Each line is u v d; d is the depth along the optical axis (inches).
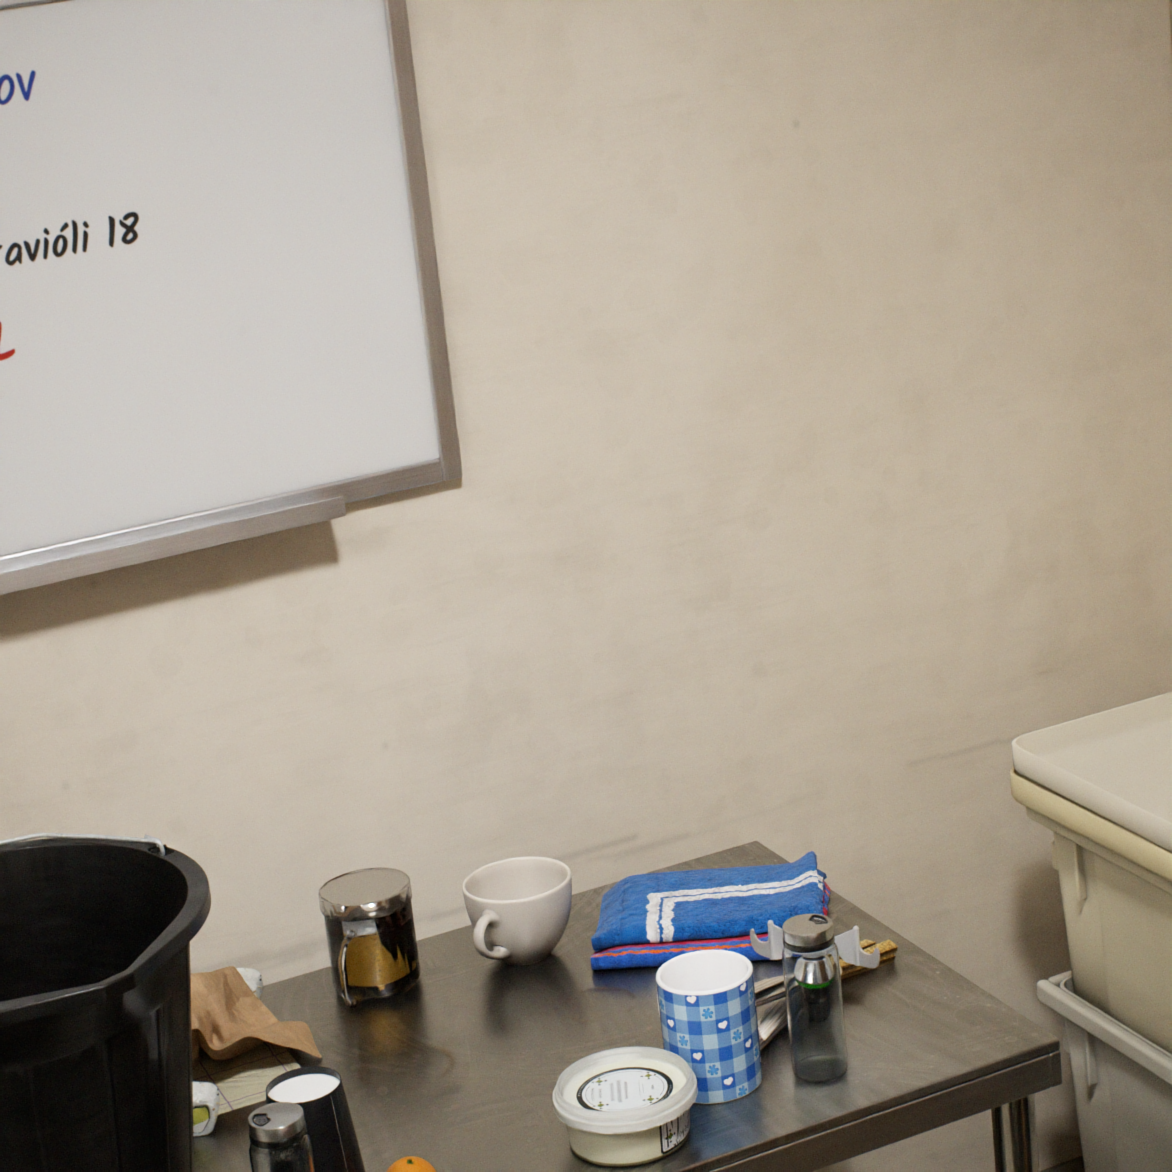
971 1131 117.51
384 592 100.56
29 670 95.38
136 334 94.12
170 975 76.15
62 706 96.16
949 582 111.20
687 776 107.76
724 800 108.72
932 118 106.40
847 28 104.00
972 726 113.16
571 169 100.30
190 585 97.28
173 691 97.82
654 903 97.12
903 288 107.42
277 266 95.79
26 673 95.36
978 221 108.27
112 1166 75.42
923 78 105.86
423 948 99.02
